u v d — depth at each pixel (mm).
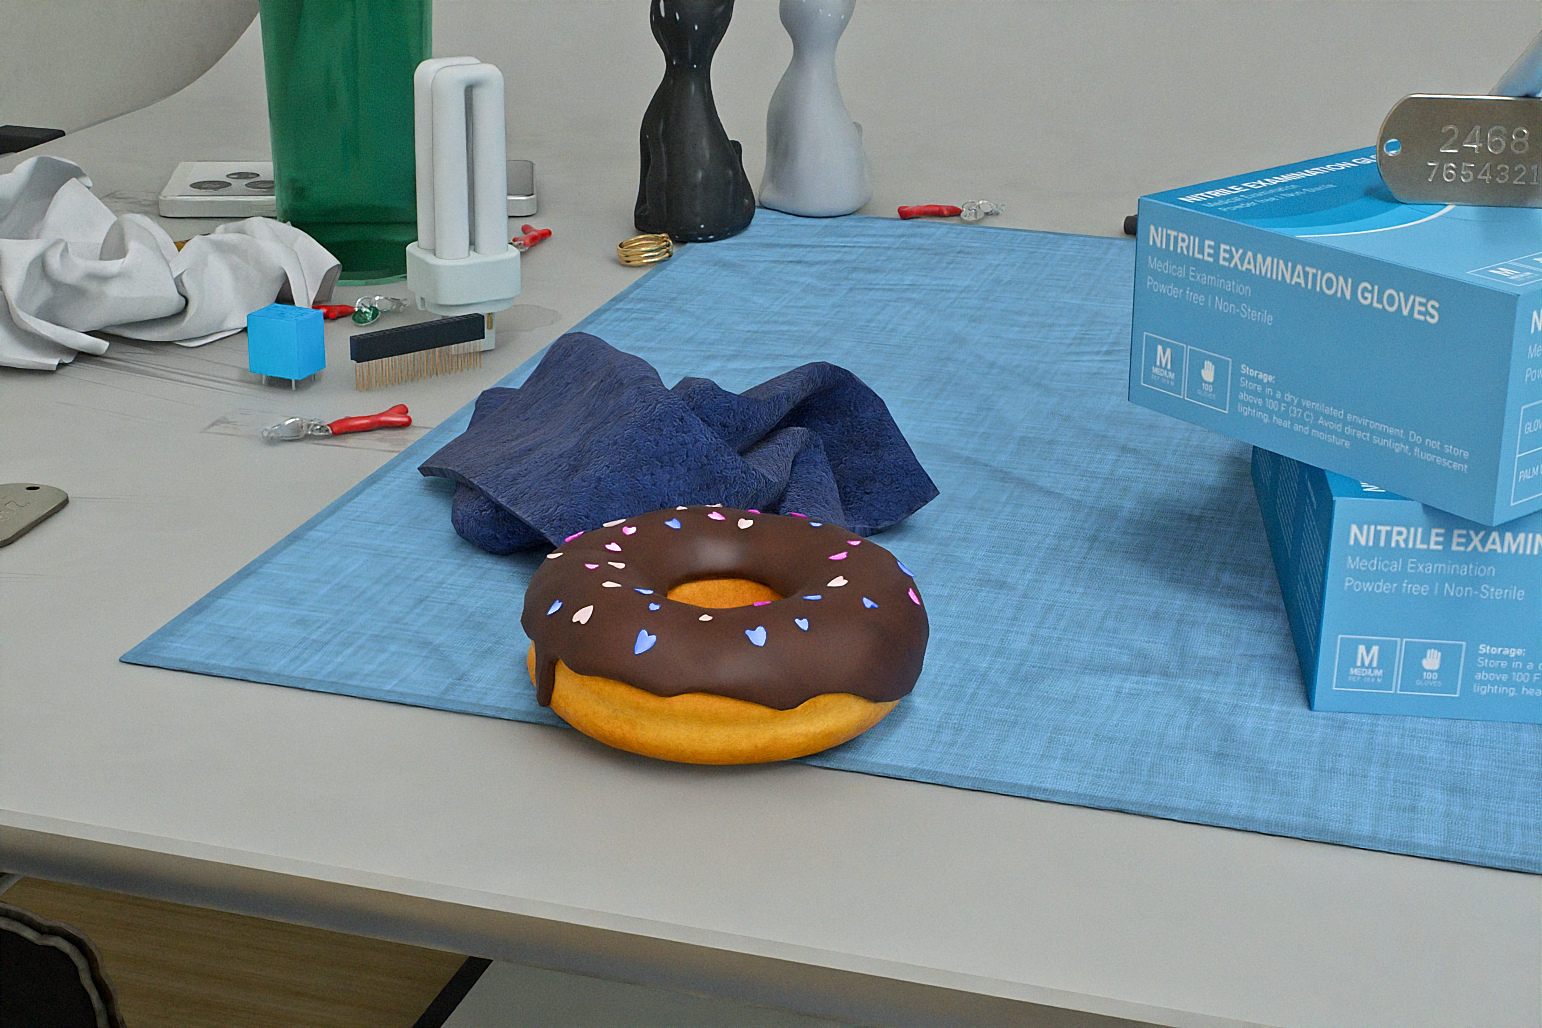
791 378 702
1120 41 1284
